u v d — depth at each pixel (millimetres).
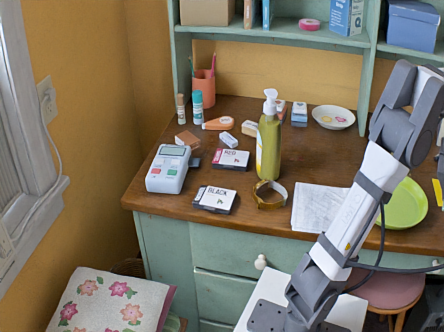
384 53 1176
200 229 962
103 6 1231
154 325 923
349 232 564
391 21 990
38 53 937
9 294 884
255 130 1162
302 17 1199
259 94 1419
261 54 1340
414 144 501
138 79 1520
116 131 1445
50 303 1079
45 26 947
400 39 1005
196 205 935
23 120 898
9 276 868
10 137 915
